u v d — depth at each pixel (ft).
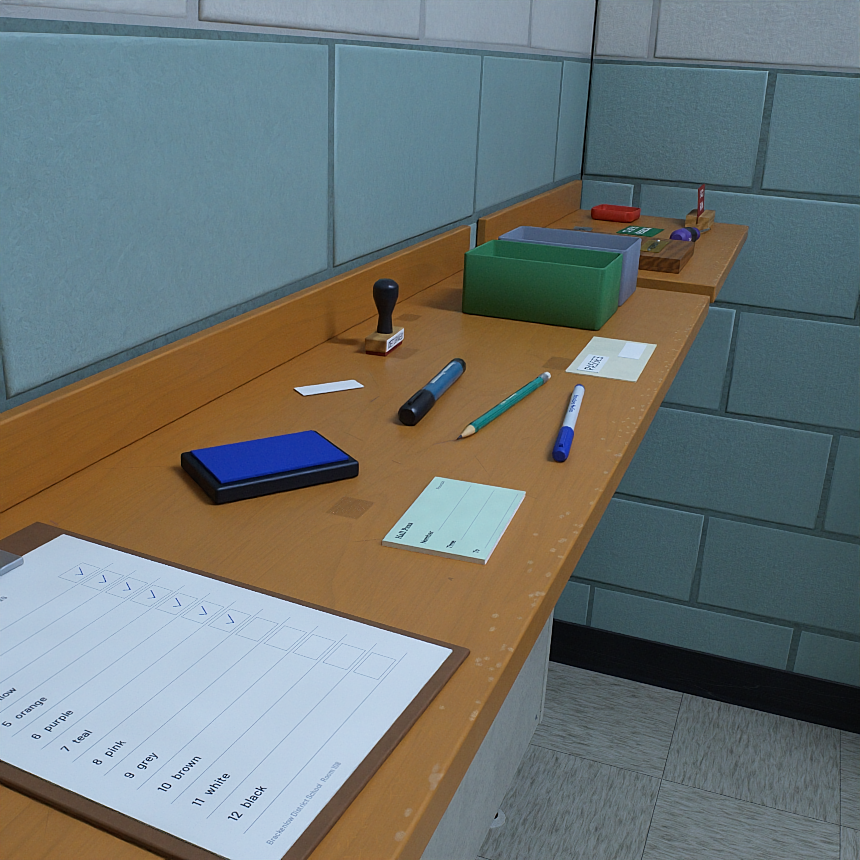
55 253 1.805
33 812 1.057
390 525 1.752
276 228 2.555
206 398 2.295
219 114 2.226
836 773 5.865
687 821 5.447
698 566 6.300
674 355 2.865
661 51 5.410
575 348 2.889
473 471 1.997
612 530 6.430
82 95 1.801
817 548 5.980
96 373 1.983
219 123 2.232
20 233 1.714
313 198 2.719
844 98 5.161
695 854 5.215
